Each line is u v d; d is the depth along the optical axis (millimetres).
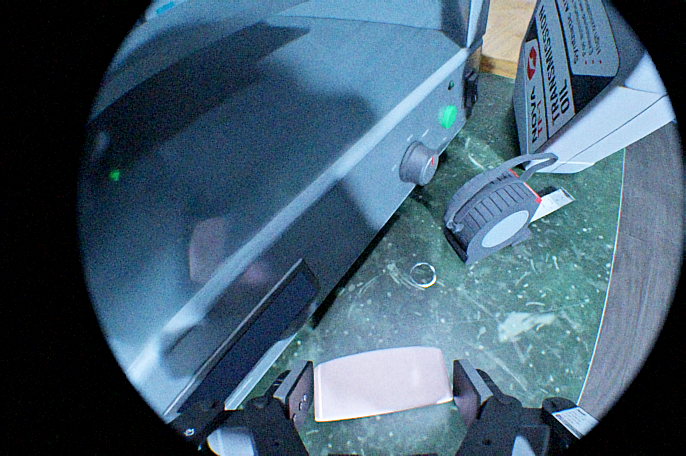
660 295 850
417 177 193
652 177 1219
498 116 327
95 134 201
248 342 125
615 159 265
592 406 677
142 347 84
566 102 155
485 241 186
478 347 170
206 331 102
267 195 128
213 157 152
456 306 188
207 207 126
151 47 132
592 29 116
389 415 150
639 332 787
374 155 159
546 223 224
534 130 218
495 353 166
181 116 190
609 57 104
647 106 111
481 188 174
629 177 1233
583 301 180
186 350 96
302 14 329
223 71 238
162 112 200
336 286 206
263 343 137
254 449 63
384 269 211
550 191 246
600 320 169
